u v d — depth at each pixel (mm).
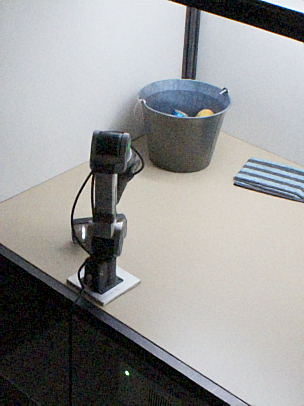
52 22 2329
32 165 2555
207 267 2227
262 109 2730
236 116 2835
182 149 2592
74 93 2540
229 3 1365
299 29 1288
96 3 2421
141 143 2846
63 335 2977
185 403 2418
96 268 2085
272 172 2633
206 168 2691
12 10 2200
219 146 2823
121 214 2322
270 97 2681
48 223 2424
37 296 3536
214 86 2690
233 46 2706
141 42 2657
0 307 3477
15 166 2502
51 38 2357
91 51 2505
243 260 2251
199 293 2131
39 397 2715
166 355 1939
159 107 2762
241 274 2197
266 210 2468
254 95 2730
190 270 2217
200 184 2603
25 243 2339
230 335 1989
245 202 2508
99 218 2019
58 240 2349
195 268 2224
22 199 2542
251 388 1834
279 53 2571
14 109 2386
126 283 2154
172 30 2745
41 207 2500
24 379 2789
